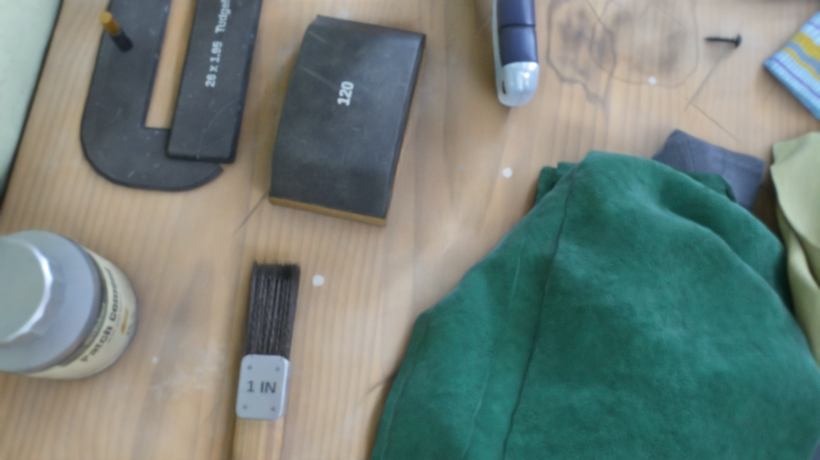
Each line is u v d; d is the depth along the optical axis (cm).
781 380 35.9
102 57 45.0
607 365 36.9
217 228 42.4
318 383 40.0
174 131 43.1
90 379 40.1
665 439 35.7
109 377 40.1
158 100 44.6
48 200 42.9
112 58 44.9
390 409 38.7
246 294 41.4
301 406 39.7
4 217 42.6
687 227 38.1
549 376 37.6
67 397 39.8
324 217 42.6
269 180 43.2
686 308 37.3
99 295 35.4
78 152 43.7
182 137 43.0
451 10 46.3
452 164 43.5
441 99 44.7
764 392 35.6
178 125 43.2
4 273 32.6
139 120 43.8
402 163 43.5
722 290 37.5
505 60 40.4
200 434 39.3
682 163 41.9
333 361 40.4
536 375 37.9
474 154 43.7
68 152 43.7
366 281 41.6
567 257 38.5
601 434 36.0
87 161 43.6
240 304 41.2
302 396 39.8
